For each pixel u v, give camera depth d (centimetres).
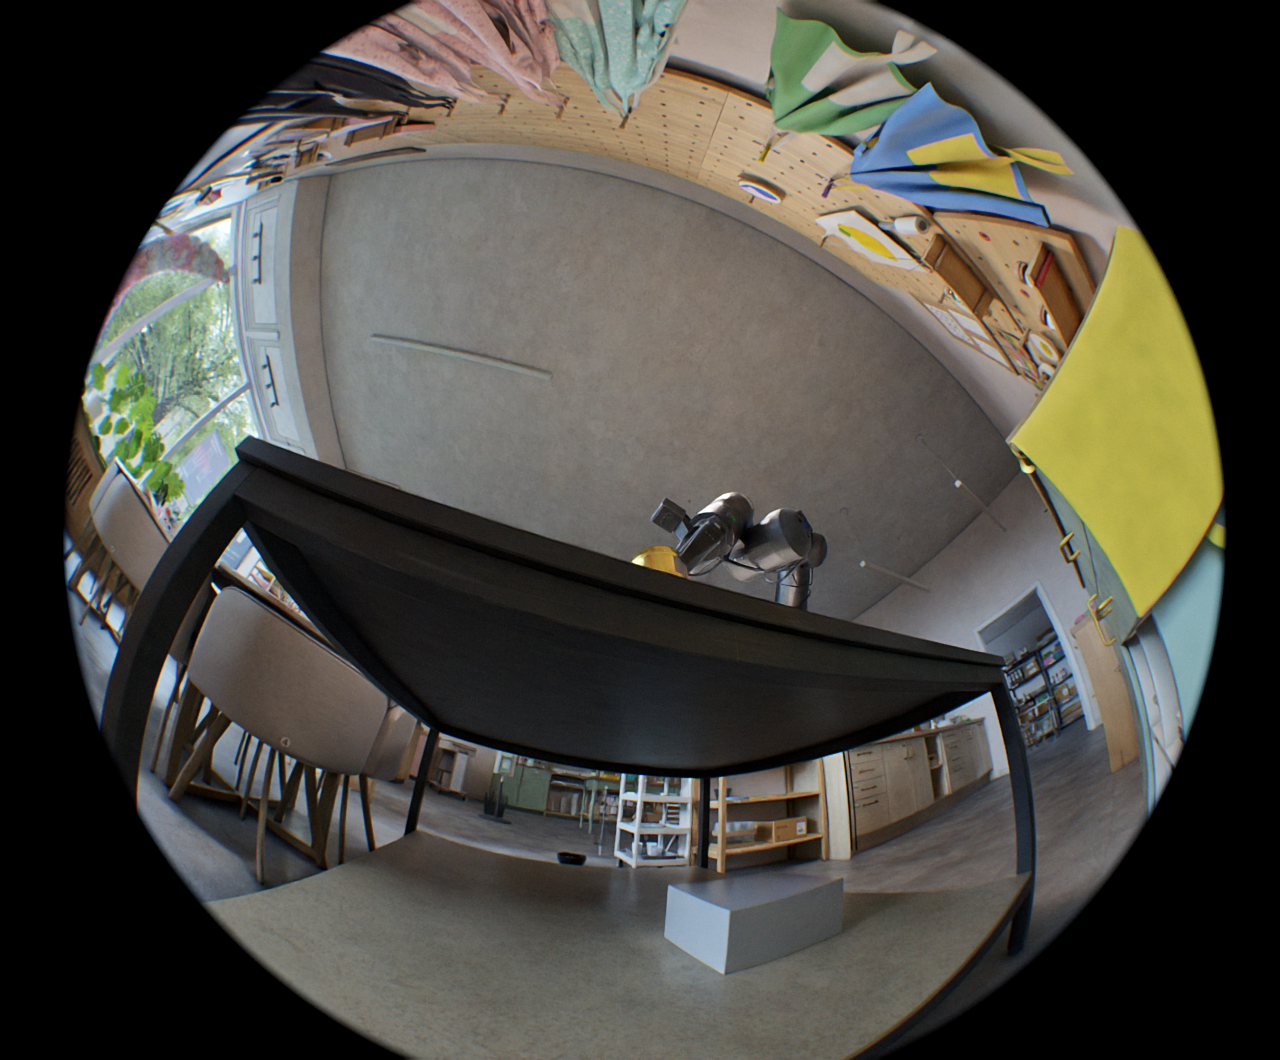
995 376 118.8
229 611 41.3
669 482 368.9
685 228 189.3
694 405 301.3
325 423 298.5
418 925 20.4
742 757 95.9
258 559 217.8
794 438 315.2
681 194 163.8
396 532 21.2
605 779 365.8
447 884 42.2
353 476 21.2
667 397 297.7
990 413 220.9
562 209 179.3
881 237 67.7
